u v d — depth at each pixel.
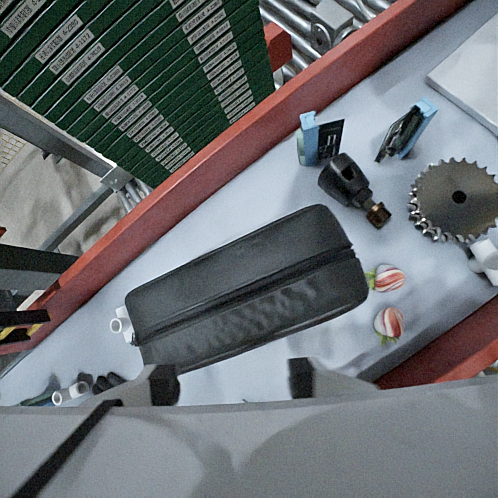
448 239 0.339
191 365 0.250
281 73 1.358
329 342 0.391
